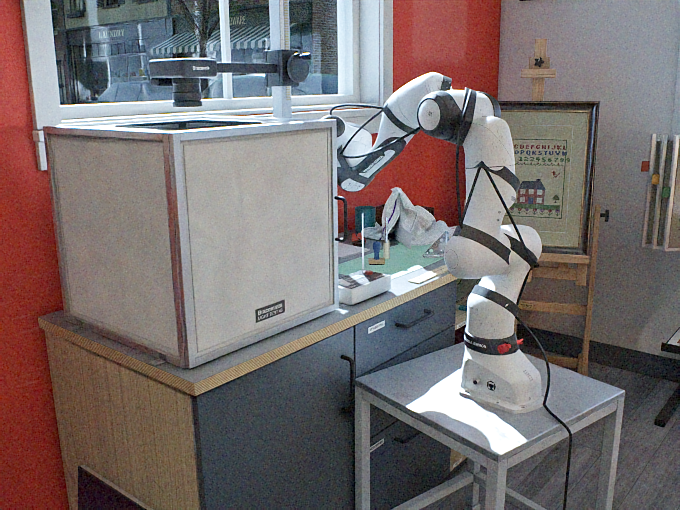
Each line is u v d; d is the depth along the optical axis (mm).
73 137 1434
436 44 2839
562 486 2284
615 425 1591
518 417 1468
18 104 1528
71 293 1576
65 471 1737
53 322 1593
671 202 2543
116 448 1532
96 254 1469
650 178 2590
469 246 1457
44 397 1687
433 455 2080
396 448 1898
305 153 1490
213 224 1317
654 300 3049
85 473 1620
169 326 1344
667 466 2387
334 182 1575
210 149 1283
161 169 1257
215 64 1492
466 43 3028
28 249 1599
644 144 2942
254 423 1425
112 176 1367
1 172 1521
